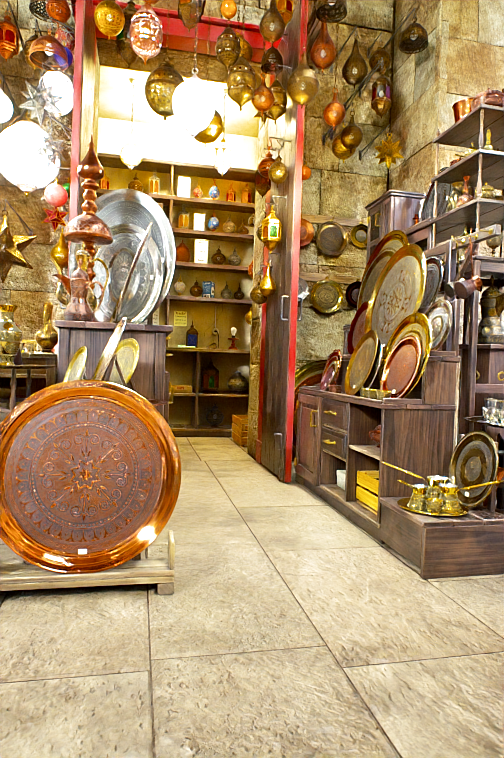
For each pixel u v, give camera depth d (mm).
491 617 1552
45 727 1023
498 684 1216
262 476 3426
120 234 2889
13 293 3595
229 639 1380
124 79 4473
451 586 1768
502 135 2756
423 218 3424
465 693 1178
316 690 1174
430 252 2772
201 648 1331
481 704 1140
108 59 3916
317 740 1015
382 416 2145
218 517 2478
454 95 3486
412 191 3770
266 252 3865
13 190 3575
